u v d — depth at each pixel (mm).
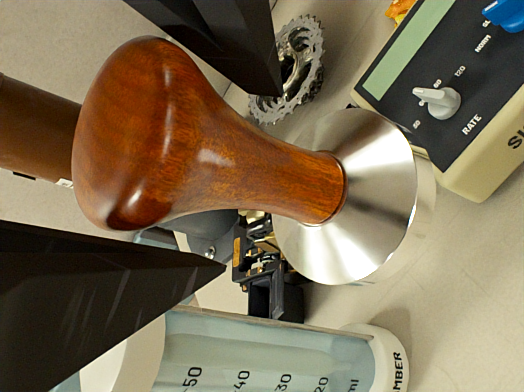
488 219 291
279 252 379
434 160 275
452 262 302
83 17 534
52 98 417
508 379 257
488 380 265
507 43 258
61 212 663
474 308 283
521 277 266
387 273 142
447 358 287
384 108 318
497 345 266
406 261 141
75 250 87
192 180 93
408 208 131
